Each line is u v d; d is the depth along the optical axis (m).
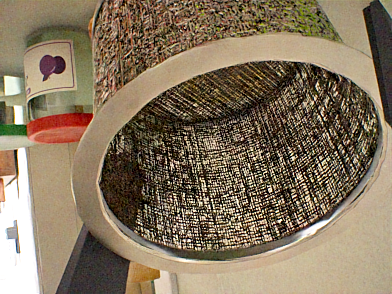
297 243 0.136
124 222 0.127
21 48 0.508
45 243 1.797
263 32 0.097
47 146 1.875
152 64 0.098
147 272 0.620
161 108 0.169
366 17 0.099
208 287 0.728
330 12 0.493
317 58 0.092
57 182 1.865
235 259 0.138
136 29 0.111
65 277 0.122
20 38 0.483
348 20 0.473
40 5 0.422
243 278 0.648
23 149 1.865
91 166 0.102
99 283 0.125
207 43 0.086
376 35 0.092
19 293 2.247
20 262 2.162
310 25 0.105
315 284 0.529
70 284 0.119
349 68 0.095
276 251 0.138
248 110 0.177
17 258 2.229
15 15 0.433
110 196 0.126
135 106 0.093
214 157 0.166
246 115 0.177
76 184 0.106
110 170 0.132
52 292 1.771
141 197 0.140
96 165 0.102
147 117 0.170
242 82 0.166
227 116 0.177
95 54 0.131
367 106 0.121
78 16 0.456
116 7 0.125
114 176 0.134
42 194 1.828
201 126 0.177
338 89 0.140
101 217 0.115
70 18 0.457
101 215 0.114
